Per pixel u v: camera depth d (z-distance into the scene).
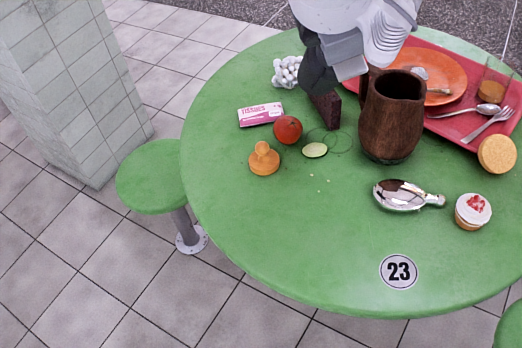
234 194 0.843
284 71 0.979
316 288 0.701
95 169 1.791
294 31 1.188
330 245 0.749
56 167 1.986
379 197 0.773
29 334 1.452
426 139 0.882
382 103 0.729
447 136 0.851
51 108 1.473
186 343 1.393
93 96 1.632
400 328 1.348
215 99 1.032
